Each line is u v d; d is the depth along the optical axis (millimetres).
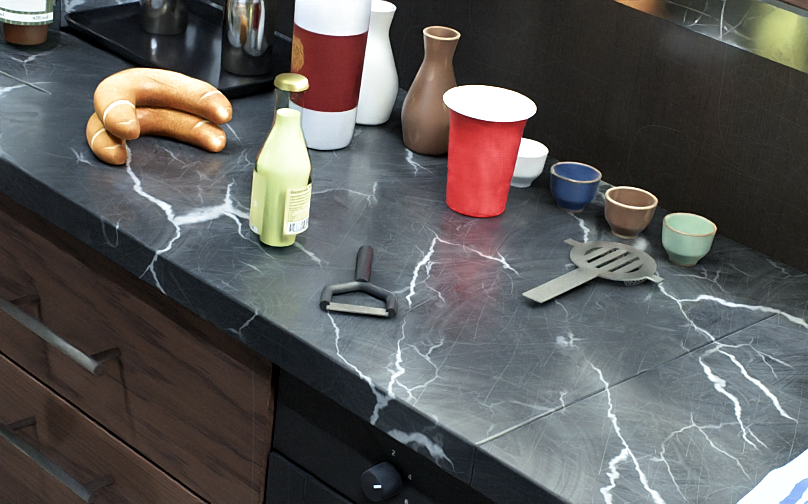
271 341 1615
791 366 1643
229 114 1933
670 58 1893
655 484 1433
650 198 1867
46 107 2005
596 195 1955
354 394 1549
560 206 1909
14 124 1951
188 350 1727
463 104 1876
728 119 1858
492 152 1827
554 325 1664
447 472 1511
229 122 2026
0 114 1972
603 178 1996
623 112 1954
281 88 1674
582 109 1995
